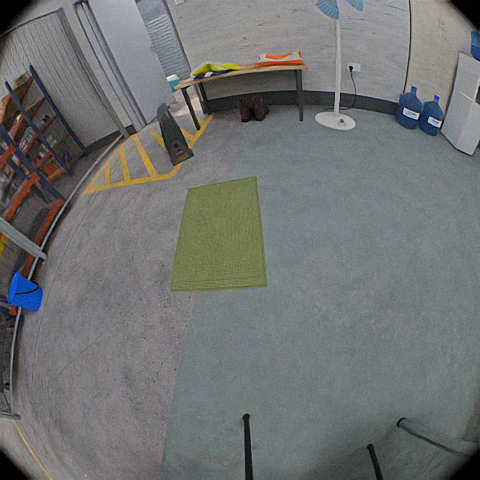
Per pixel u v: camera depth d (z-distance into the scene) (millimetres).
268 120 1295
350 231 685
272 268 681
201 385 508
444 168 728
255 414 428
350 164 879
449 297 420
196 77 985
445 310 405
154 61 1718
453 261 476
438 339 366
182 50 1044
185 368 547
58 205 1274
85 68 977
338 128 1073
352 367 441
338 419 357
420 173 752
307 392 436
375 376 399
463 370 236
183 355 574
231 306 639
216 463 331
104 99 1404
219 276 706
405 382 344
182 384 516
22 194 855
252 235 770
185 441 390
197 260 763
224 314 629
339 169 873
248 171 991
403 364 382
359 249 638
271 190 882
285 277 653
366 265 600
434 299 446
